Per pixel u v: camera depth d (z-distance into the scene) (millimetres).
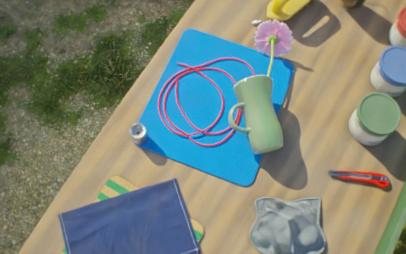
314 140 993
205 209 937
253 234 901
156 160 977
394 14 1123
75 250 898
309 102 1027
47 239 912
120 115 1017
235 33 1098
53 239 912
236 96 968
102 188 954
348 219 926
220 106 1020
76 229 914
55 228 921
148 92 1039
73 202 942
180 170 969
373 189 949
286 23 1109
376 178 945
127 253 896
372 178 945
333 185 954
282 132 1000
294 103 1026
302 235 900
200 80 1044
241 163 969
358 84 1045
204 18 1115
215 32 1099
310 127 1004
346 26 1107
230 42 1083
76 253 896
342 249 902
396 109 932
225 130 994
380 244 883
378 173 955
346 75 1054
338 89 1040
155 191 946
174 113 1014
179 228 916
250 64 1060
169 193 947
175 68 1057
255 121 925
